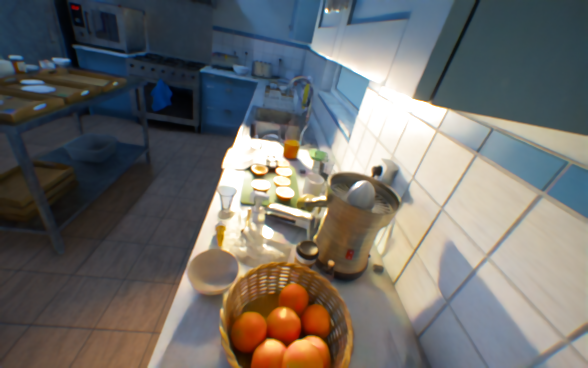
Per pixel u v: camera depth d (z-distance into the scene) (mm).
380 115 990
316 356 430
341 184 752
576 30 206
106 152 2255
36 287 1409
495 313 439
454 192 568
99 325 1305
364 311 656
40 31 2819
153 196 2268
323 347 491
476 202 508
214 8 3275
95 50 3047
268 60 3721
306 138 1706
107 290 1468
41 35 2839
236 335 493
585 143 358
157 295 1498
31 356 1147
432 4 221
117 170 2173
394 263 757
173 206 2203
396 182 809
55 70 1857
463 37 206
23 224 1519
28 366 1116
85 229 1814
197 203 2299
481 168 508
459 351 498
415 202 700
